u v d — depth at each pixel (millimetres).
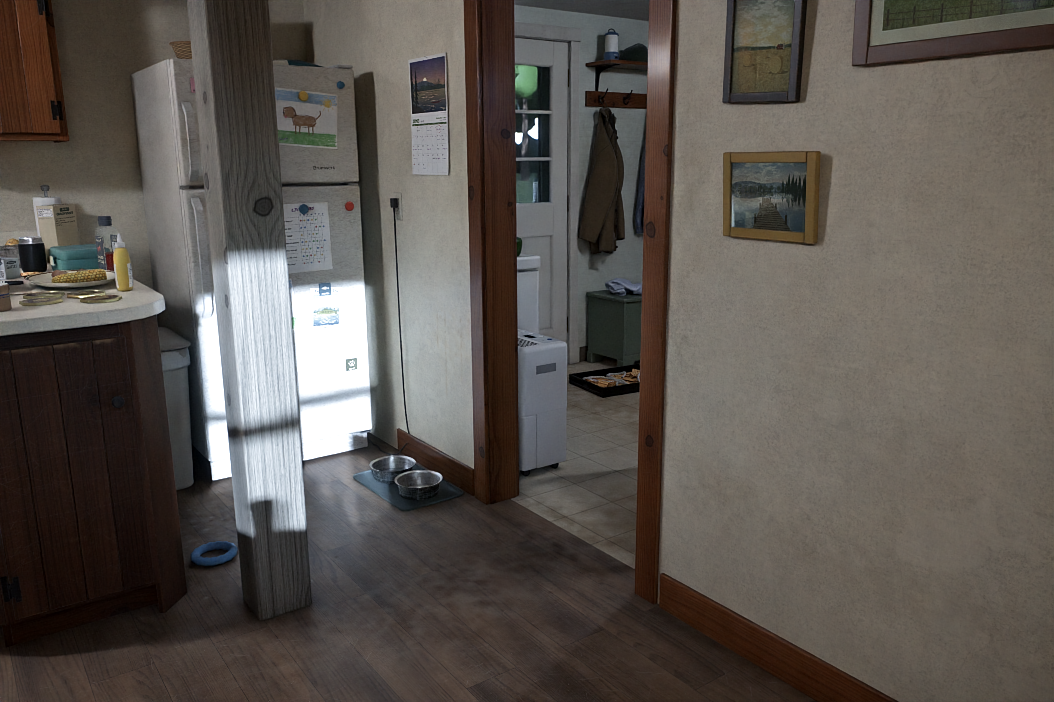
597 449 3760
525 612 2412
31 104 3116
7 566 2137
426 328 3394
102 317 2141
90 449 2202
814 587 1980
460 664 2165
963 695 1710
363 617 2392
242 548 2411
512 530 2945
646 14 4966
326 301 3491
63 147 3482
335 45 3724
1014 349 1533
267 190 2159
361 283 3570
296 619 2384
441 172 3107
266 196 2160
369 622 2365
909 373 1708
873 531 1828
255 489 2288
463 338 3162
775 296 1955
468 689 2063
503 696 2035
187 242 3153
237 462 2324
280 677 2116
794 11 1775
